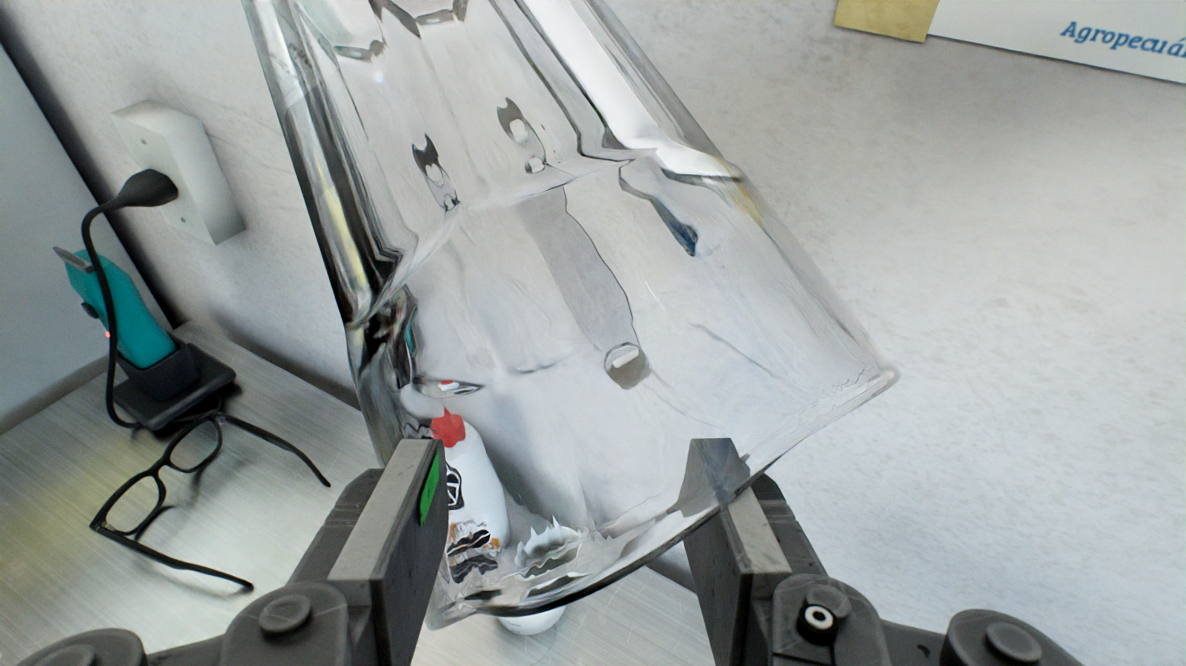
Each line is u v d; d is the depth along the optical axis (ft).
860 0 0.820
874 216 0.994
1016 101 0.809
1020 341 1.001
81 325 2.491
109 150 2.200
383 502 0.287
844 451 1.341
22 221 2.186
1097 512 1.125
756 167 1.041
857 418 1.267
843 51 0.872
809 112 0.945
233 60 1.550
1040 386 1.031
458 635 1.720
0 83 1.995
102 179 2.382
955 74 0.823
